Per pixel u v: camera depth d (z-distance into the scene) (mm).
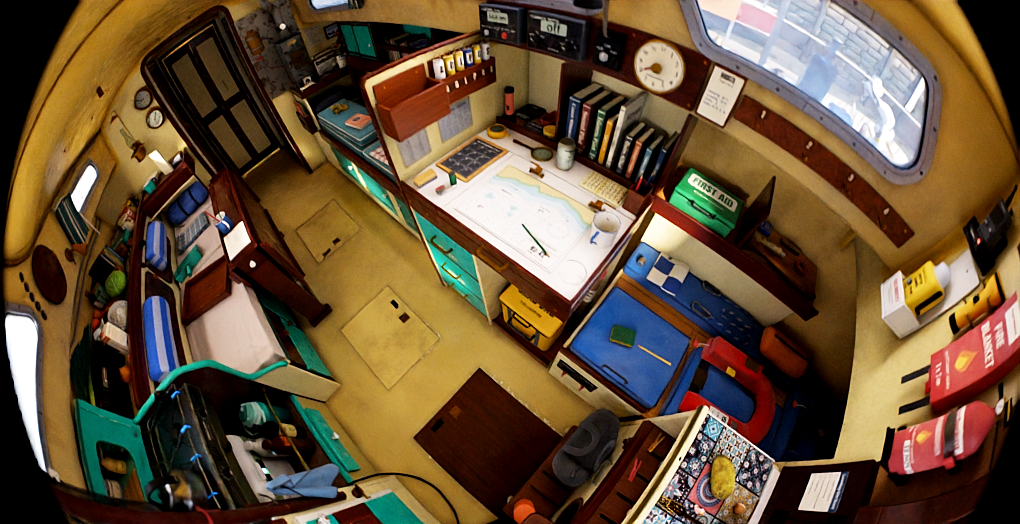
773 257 831
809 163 468
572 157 1005
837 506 259
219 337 960
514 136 1171
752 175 938
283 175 2335
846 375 838
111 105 547
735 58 446
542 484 975
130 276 686
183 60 1182
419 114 799
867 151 335
